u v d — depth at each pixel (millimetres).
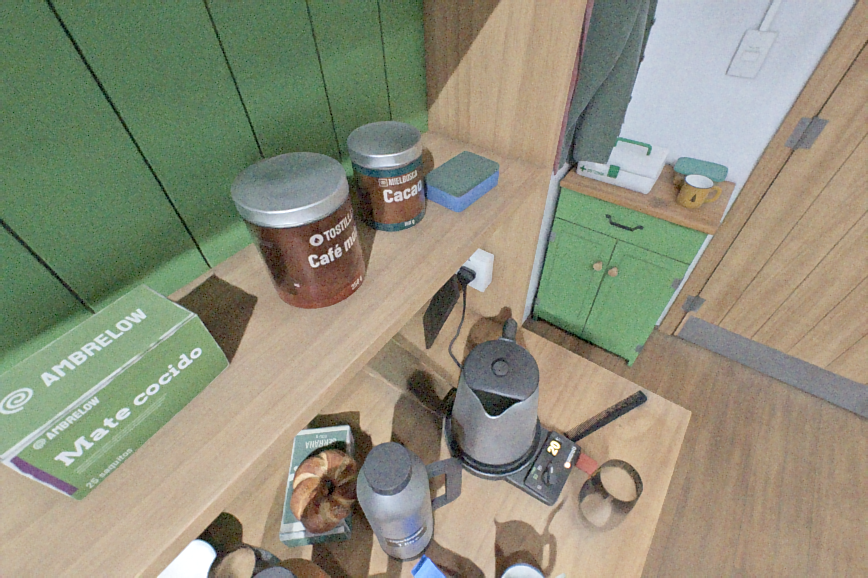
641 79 1434
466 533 650
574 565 620
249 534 656
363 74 542
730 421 1714
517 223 721
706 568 1371
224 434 340
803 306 1582
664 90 1415
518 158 640
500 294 867
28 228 332
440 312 840
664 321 1975
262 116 451
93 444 300
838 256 1419
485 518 664
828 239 1406
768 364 1811
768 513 1481
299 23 443
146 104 361
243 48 407
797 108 1241
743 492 1528
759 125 1325
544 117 575
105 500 308
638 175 1388
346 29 493
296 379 374
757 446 1643
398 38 567
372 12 514
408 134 475
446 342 904
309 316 426
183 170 408
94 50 321
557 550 633
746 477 1564
